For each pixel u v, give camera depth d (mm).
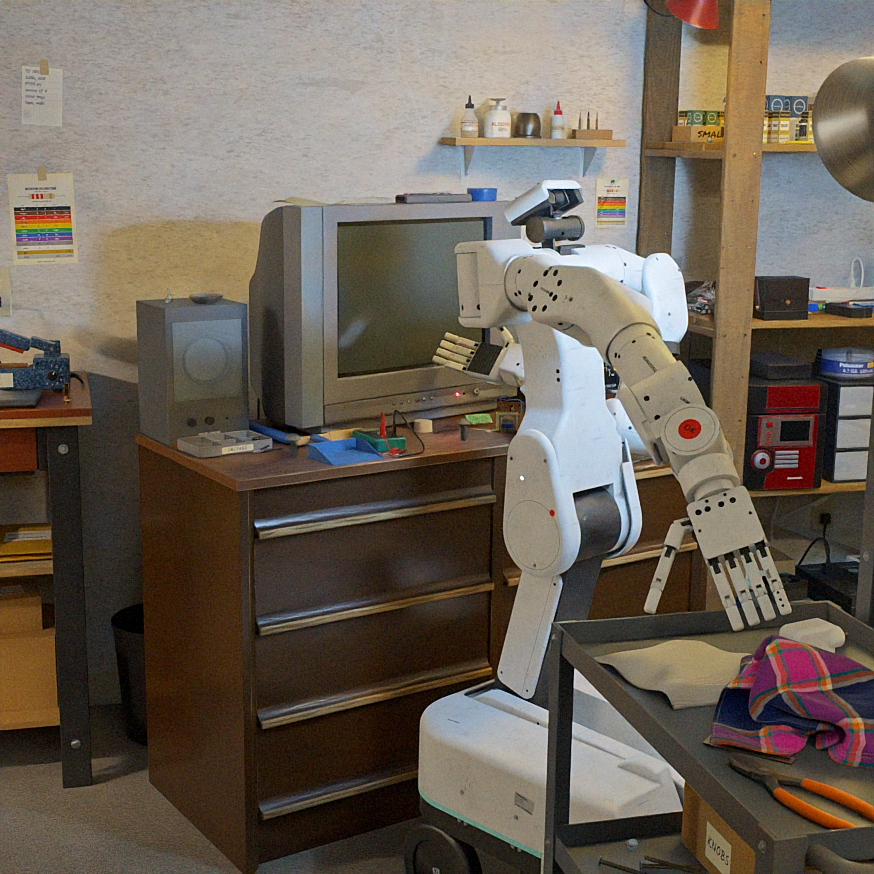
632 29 3596
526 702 2643
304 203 2917
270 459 2769
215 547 2728
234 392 2933
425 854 2635
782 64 3721
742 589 1729
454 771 2519
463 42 3492
